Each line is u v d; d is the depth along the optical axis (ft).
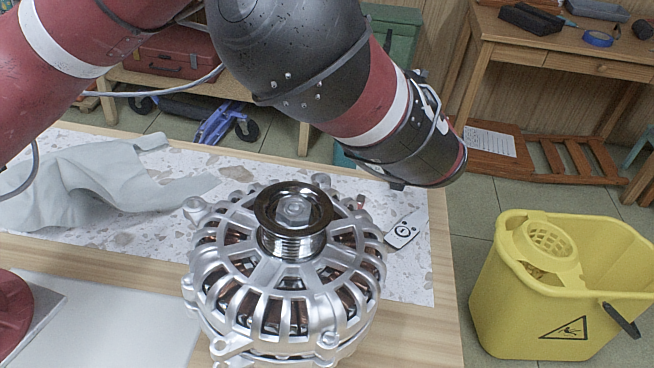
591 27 6.412
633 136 8.583
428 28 7.796
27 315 2.148
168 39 7.176
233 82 7.252
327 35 0.939
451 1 7.461
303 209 1.857
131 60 7.059
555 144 8.547
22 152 3.149
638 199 7.505
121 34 1.497
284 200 1.864
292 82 0.981
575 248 4.300
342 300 1.833
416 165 1.614
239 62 0.960
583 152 8.434
